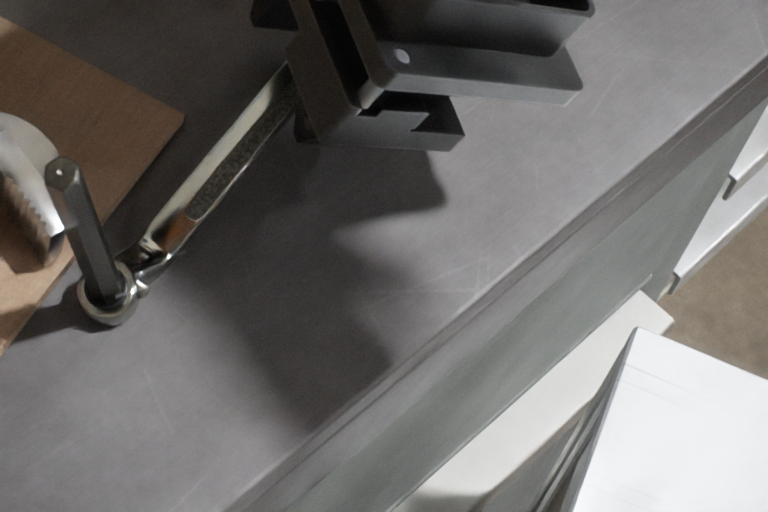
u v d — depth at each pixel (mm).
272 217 526
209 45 557
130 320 498
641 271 947
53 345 489
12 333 484
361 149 545
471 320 535
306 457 499
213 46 557
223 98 546
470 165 549
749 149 1150
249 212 525
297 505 723
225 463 480
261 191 530
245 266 515
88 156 520
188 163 531
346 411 497
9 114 499
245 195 528
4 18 542
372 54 460
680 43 593
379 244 527
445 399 795
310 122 512
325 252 522
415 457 834
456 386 794
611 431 735
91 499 467
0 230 501
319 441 496
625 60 585
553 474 856
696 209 994
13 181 485
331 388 498
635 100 576
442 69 467
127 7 559
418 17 459
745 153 1148
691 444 739
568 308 865
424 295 520
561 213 545
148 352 494
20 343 488
